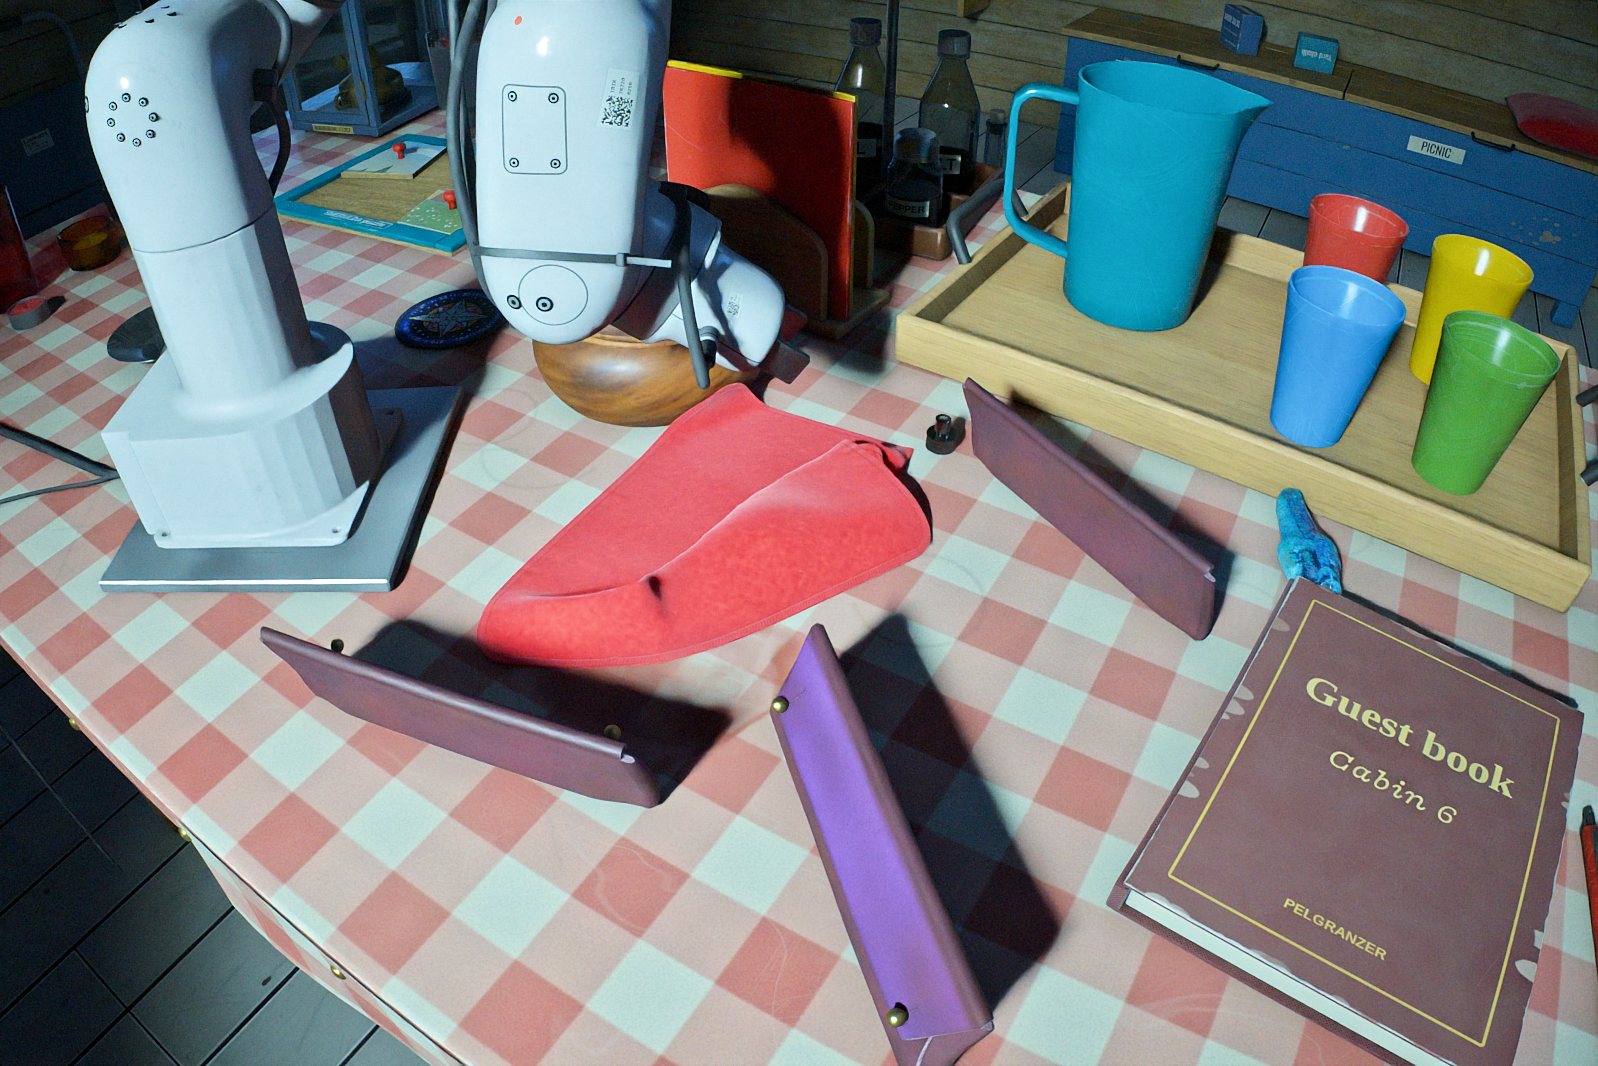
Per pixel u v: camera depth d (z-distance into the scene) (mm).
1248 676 453
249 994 1066
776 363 553
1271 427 633
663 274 500
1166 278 688
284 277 501
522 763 428
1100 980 365
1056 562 545
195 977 1076
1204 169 631
